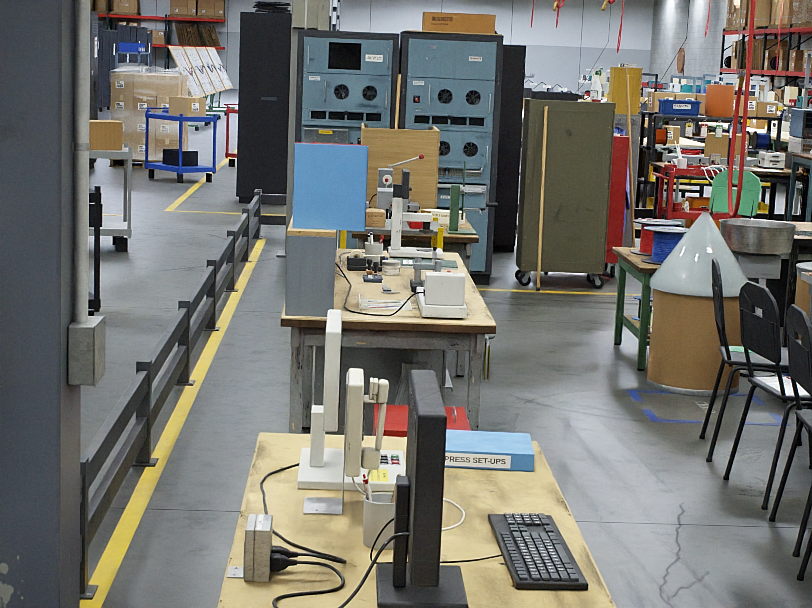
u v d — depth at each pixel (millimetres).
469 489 3572
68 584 2618
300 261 5195
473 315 5390
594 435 7234
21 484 2501
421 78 11540
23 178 2416
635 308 11042
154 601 4840
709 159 14239
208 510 5812
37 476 2500
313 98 11514
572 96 11678
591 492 6274
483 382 8309
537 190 11726
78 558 2711
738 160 14152
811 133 13870
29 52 2383
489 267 11814
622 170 12397
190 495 5996
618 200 12438
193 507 5842
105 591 4908
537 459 3865
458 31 11723
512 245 13894
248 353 8826
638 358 8788
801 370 5628
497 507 3438
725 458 6911
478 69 11545
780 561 5496
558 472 6558
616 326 9547
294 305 5220
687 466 6745
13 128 2402
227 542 5446
